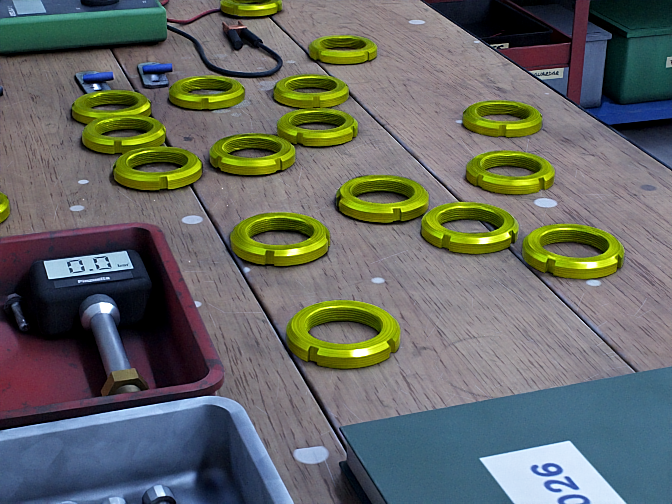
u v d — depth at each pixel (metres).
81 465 0.548
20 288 0.713
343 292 0.738
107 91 1.019
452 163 0.917
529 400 0.598
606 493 0.534
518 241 0.802
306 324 0.691
